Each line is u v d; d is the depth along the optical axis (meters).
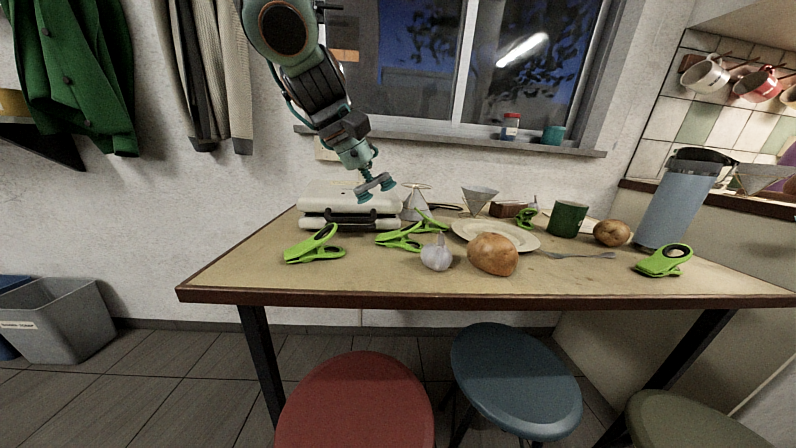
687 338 0.489
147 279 0.941
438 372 0.968
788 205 0.488
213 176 0.789
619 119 0.784
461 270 0.391
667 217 0.477
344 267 0.373
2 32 0.587
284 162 0.785
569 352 1.080
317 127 0.314
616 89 0.744
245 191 0.817
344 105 0.248
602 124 0.791
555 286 0.361
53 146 0.662
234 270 0.340
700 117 0.785
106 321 0.942
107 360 0.879
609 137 0.808
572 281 0.379
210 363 0.918
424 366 0.992
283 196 0.832
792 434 0.629
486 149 0.804
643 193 0.796
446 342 1.127
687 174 0.443
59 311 0.779
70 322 0.813
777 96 0.766
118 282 0.939
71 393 0.748
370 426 0.386
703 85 0.675
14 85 0.640
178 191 0.802
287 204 0.845
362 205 0.485
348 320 1.086
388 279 0.349
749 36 0.668
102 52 0.572
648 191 0.770
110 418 0.696
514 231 0.565
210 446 0.662
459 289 0.337
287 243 0.442
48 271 0.901
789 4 0.518
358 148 0.325
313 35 0.218
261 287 0.308
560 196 0.890
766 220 0.514
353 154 0.317
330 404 0.415
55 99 0.517
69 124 0.611
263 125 0.734
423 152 0.797
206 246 0.894
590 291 0.353
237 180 0.799
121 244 0.871
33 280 0.914
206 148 0.701
